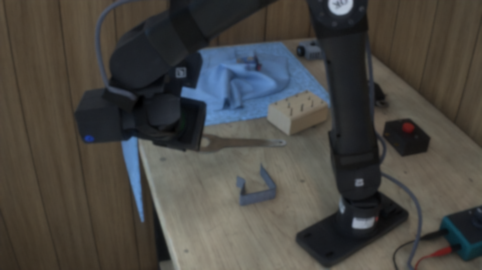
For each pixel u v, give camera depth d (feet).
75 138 4.854
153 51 2.002
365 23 1.898
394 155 3.157
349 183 2.314
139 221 5.635
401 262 2.402
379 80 4.011
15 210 5.074
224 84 3.586
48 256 5.524
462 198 2.809
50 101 4.573
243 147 3.192
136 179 3.563
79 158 4.984
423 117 3.555
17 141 4.677
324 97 3.720
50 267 5.618
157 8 4.422
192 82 2.374
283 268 2.372
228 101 3.506
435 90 3.674
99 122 2.154
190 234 2.547
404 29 3.929
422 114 3.590
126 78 2.067
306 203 2.765
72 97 4.621
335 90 2.081
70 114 4.705
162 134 2.217
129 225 5.624
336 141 2.227
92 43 4.410
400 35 3.995
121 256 5.838
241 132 3.332
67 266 5.683
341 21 1.849
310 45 4.292
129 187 5.350
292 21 4.883
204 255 2.431
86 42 4.388
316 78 3.999
